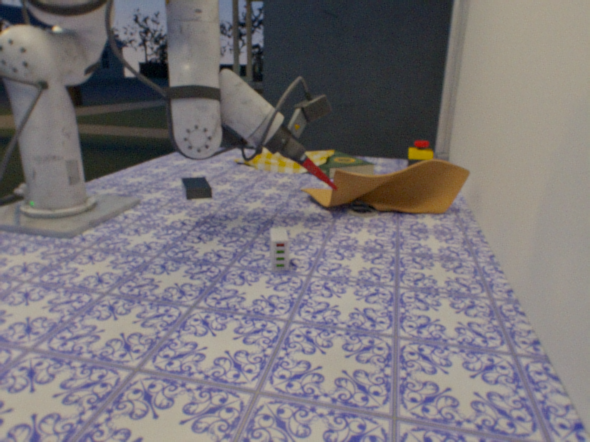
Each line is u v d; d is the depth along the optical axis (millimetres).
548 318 440
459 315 505
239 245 691
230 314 494
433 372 406
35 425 334
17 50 669
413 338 458
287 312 502
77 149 777
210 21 670
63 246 669
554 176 461
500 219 662
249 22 7916
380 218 839
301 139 4245
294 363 414
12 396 363
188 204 895
